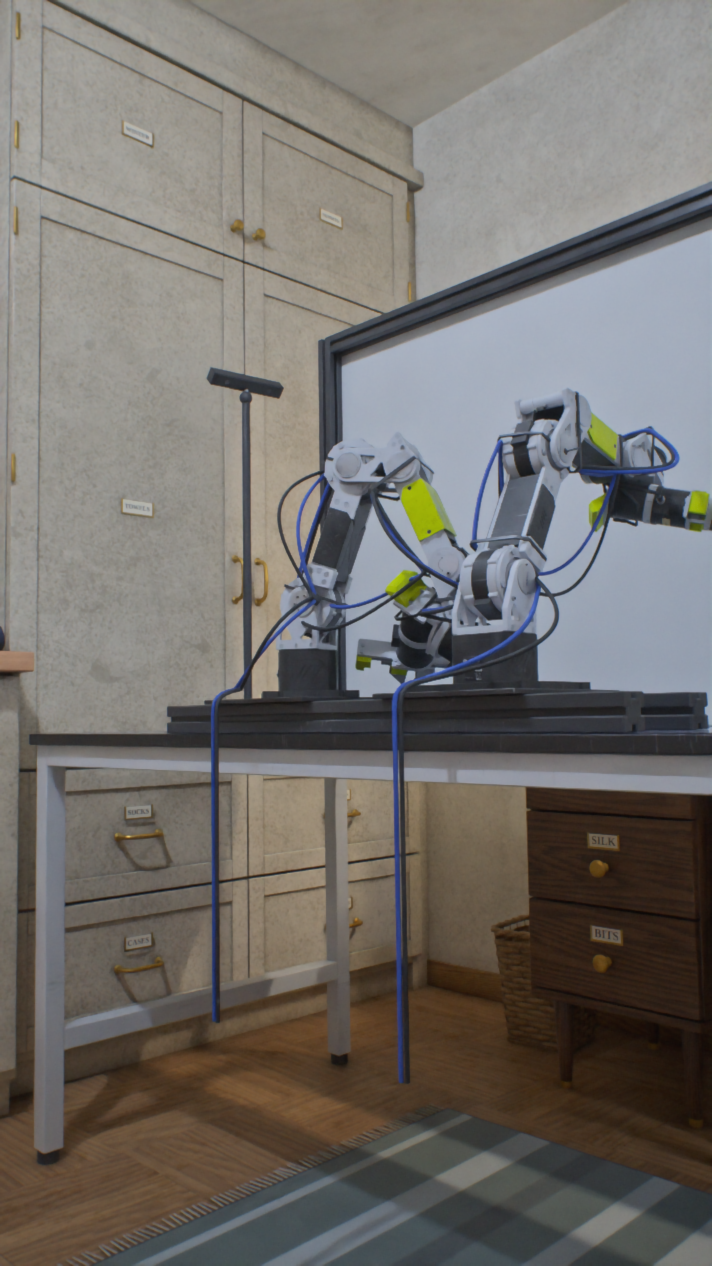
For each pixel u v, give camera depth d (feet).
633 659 5.873
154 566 7.556
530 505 4.056
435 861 9.419
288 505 8.492
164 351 7.742
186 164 8.000
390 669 4.821
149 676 7.465
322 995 8.585
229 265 8.204
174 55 7.916
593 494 6.110
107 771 7.157
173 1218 5.015
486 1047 7.571
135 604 7.423
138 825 7.321
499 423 6.638
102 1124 6.229
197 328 7.969
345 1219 4.958
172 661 7.609
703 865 6.047
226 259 8.187
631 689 5.874
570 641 6.181
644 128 8.139
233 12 8.354
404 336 7.281
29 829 6.756
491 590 3.857
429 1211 5.026
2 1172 5.581
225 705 4.667
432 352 7.083
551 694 3.406
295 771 4.295
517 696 3.504
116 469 7.388
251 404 8.266
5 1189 5.377
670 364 5.785
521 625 3.853
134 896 7.242
